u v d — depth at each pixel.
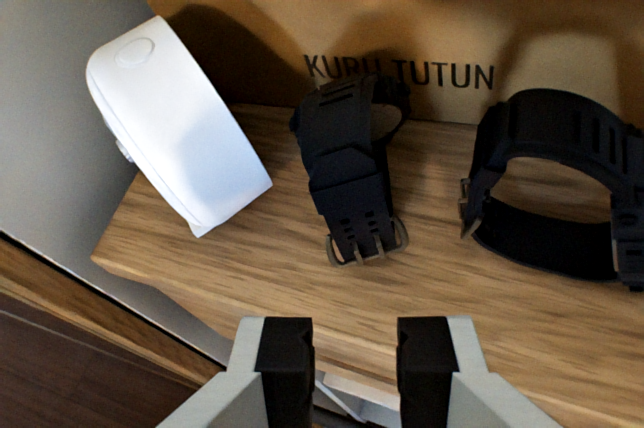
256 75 0.279
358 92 0.180
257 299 0.246
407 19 0.214
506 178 0.244
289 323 0.105
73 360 1.179
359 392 0.645
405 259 0.237
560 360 0.203
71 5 0.264
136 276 0.276
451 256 0.233
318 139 0.176
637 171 0.154
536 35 0.202
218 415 0.086
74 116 0.280
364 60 0.243
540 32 0.200
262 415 0.098
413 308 0.226
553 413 0.208
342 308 0.234
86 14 0.273
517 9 0.194
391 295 0.231
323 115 0.178
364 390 0.644
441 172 0.254
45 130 0.266
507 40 0.208
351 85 0.185
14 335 1.249
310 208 0.262
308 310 0.237
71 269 0.301
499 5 0.195
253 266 0.255
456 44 0.218
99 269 0.321
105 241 0.284
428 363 0.094
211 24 0.254
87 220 0.304
